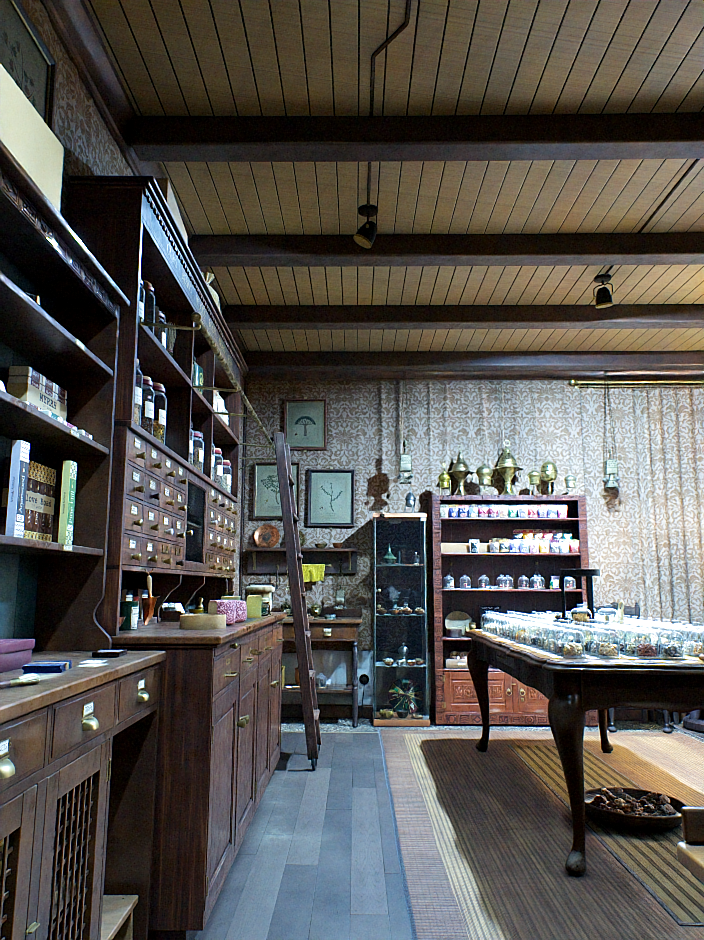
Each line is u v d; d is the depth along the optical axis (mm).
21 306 1713
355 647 5580
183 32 2529
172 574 3050
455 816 3365
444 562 6071
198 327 2413
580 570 3822
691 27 2510
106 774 1696
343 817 3362
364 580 6076
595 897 2510
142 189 2447
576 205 3647
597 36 2545
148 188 2464
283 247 3934
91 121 2683
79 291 2222
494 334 5494
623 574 6021
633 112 2944
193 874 2112
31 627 2146
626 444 6192
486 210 3693
